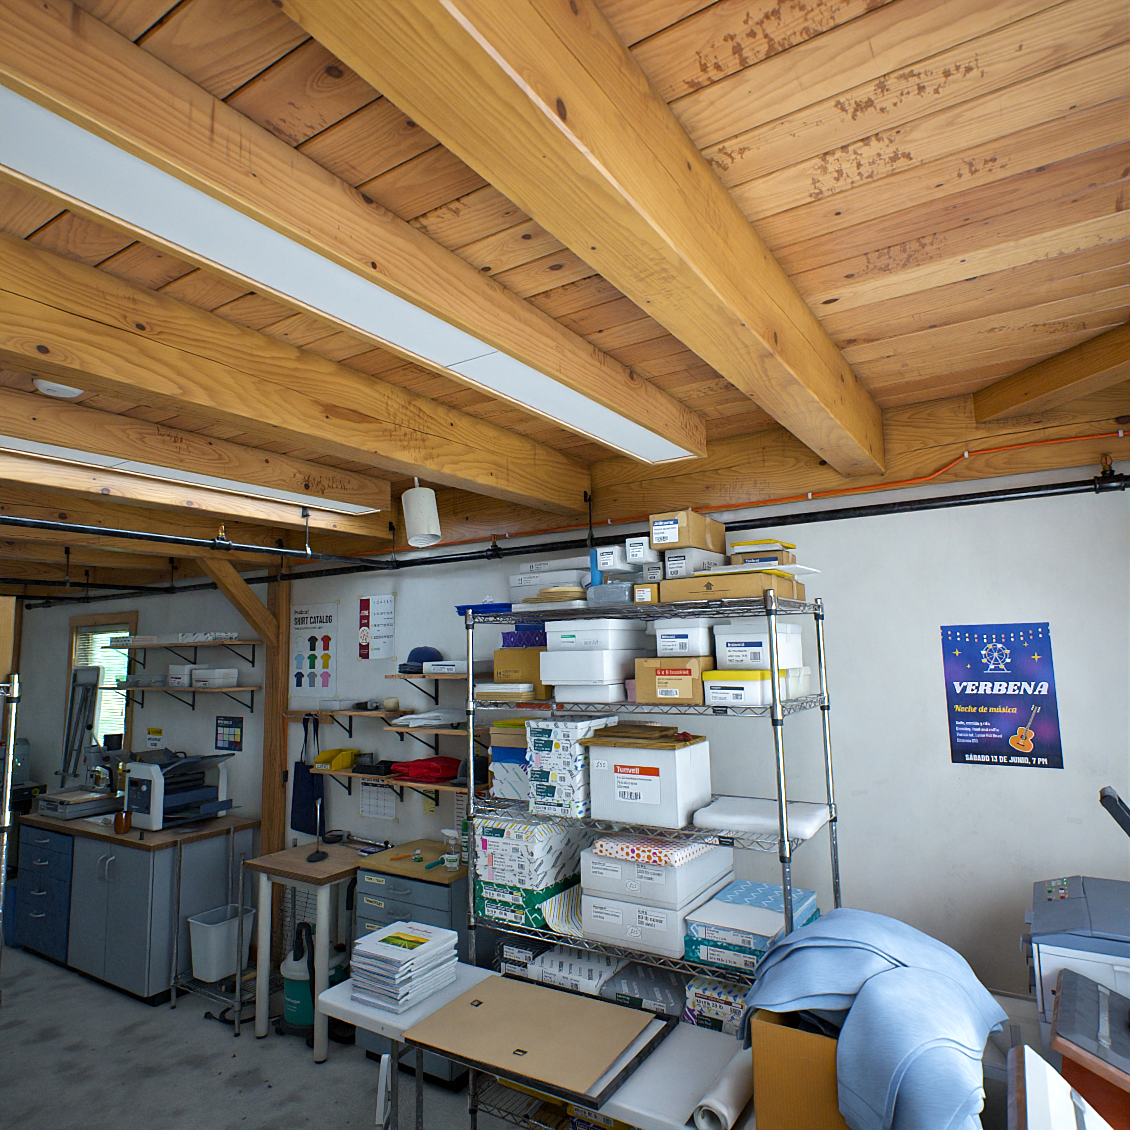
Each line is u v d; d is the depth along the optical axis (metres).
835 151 1.341
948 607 2.666
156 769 4.399
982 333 2.147
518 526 3.710
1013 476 2.593
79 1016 3.908
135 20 1.032
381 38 0.776
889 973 1.660
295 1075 3.310
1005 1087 2.175
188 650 5.224
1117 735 2.371
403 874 3.330
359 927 3.460
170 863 4.119
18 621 6.667
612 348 2.192
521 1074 1.936
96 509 3.744
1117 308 2.005
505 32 0.820
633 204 1.077
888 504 2.712
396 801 4.025
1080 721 2.427
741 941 2.196
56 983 4.317
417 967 2.425
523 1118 2.515
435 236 1.583
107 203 1.209
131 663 5.581
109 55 1.037
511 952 2.738
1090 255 1.723
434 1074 3.146
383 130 1.260
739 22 1.059
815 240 1.633
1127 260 1.750
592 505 3.485
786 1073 1.632
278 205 1.259
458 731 3.464
